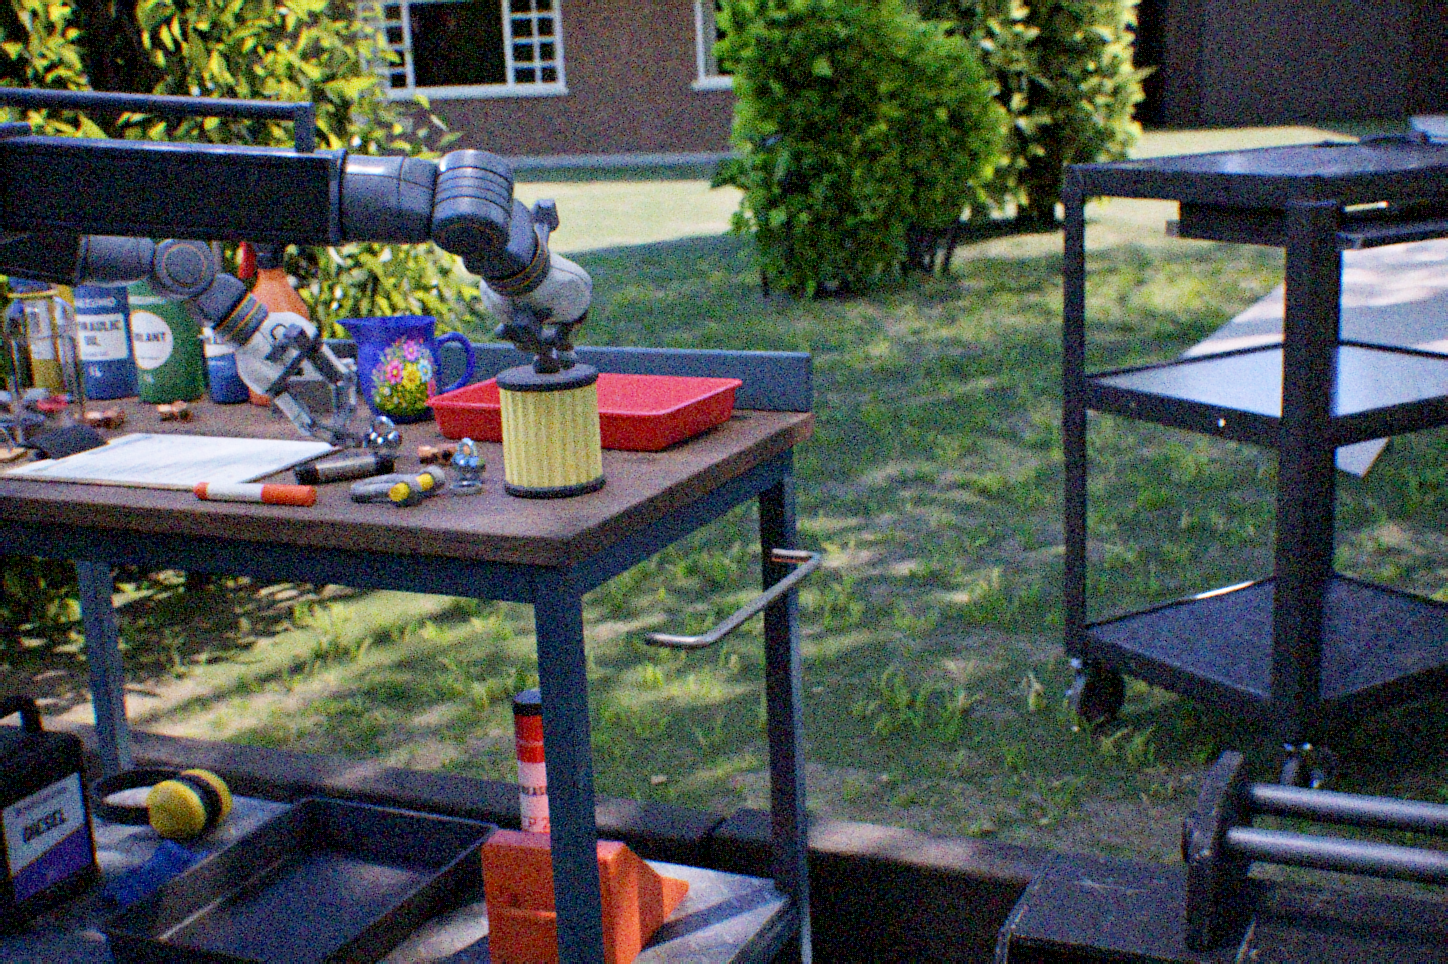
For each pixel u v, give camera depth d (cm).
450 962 214.4
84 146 138.6
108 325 243.5
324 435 197.8
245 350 193.1
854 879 251.0
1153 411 315.7
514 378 178.7
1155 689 368.1
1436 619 342.2
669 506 183.6
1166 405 312.7
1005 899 242.3
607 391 221.6
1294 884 185.8
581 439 179.8
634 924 212.6
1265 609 352.5
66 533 193.4
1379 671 316.3
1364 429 294.1
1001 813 310.5
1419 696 314.3
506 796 277.6
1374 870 170.7
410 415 220.2
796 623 221.9
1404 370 330.0
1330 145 352.7
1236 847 175.6
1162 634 340.7
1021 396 674.4
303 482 190.1
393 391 218.1
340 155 141.1
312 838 248.9
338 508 179.9
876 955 252.4
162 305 238.3
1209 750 330.6
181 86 491.3
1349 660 322.4
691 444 202.1
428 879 222.6
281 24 508.8
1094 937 176.5
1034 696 361.9
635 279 1050.8
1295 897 182.8
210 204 139.9
